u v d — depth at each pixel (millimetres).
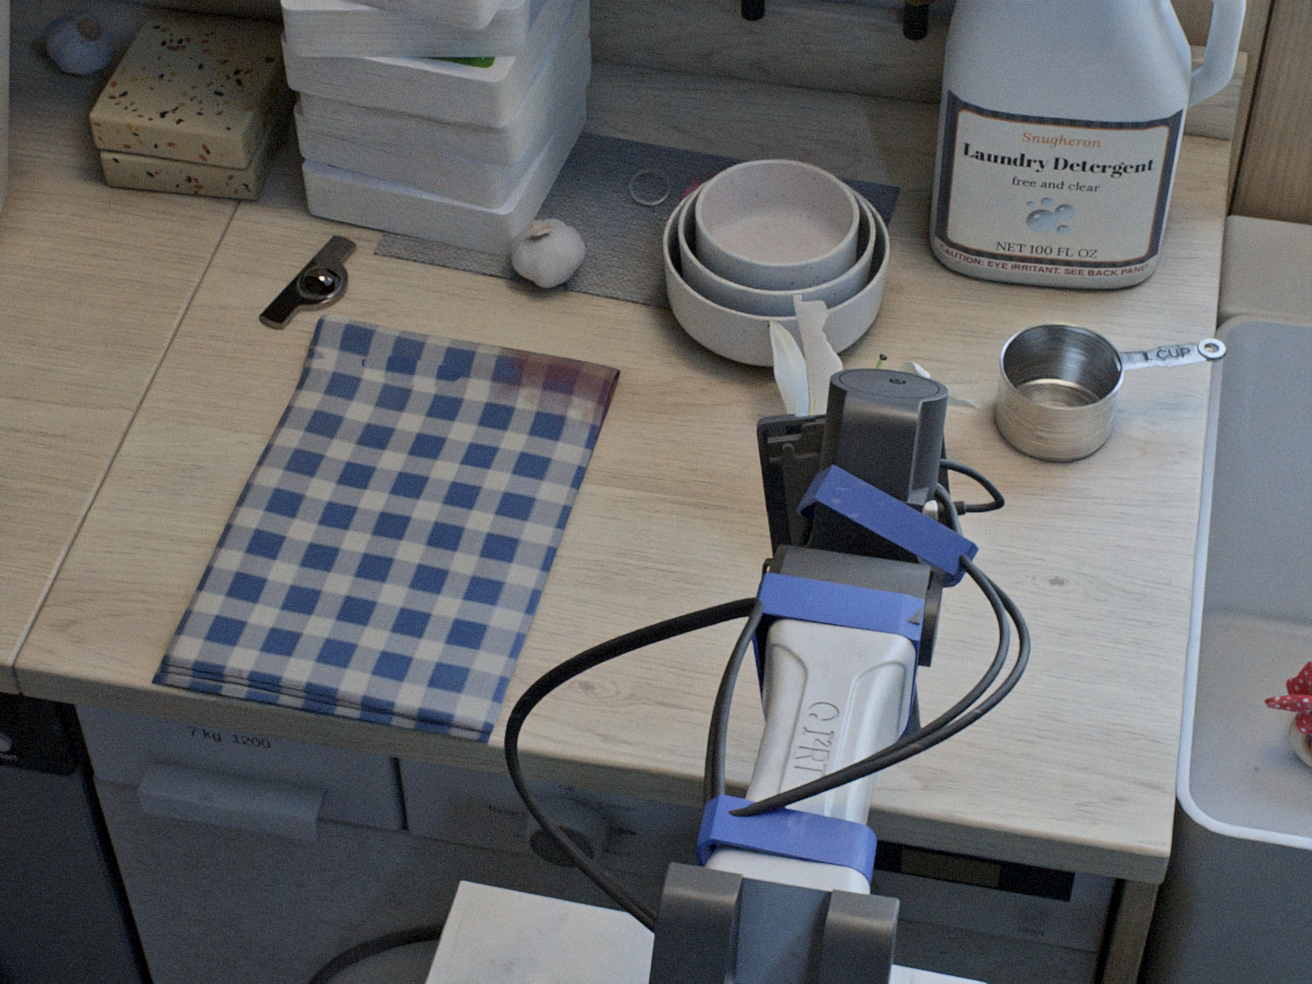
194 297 1757
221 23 1969
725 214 1731
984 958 1619
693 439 1660
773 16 1867
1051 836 1446
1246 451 1937
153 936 1818
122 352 1719
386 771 1599
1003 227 1718
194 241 1796
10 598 1570
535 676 1526
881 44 1865
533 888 1669
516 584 1569
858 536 1183
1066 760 1480
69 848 1754
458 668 1521
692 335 1698
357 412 1670
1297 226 1919
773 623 1114
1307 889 1568
